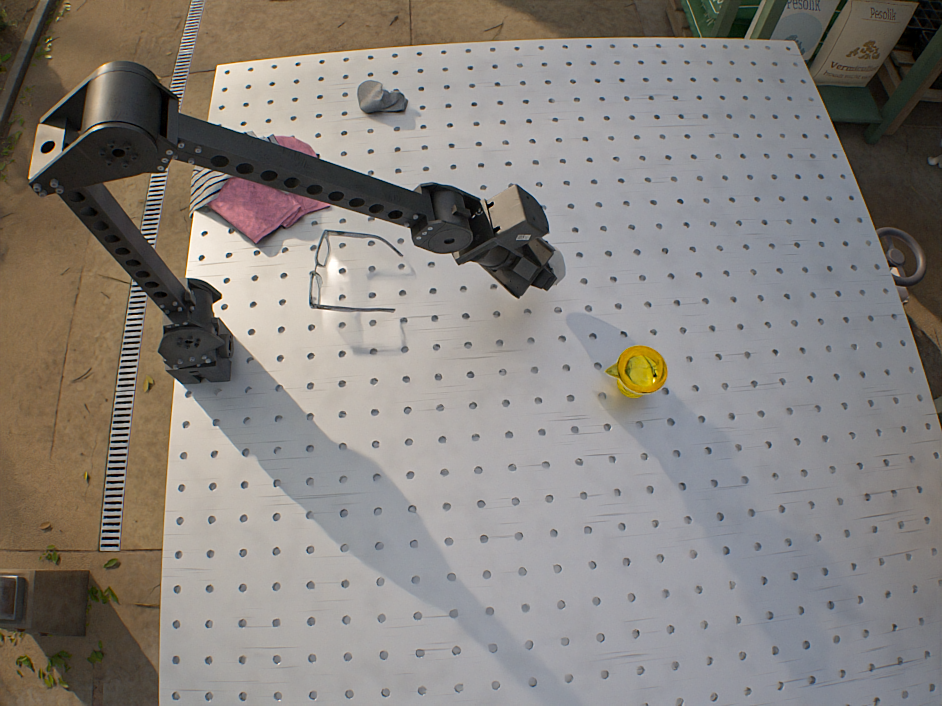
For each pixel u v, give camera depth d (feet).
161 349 2.913
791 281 3.552
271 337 3.445
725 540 3.024
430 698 2.778
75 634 5.311
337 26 8.276
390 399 3.310
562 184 3.800
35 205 7.264
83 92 1.786
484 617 2.911
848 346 3.399
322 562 3.008
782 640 2.840
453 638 2.877
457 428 3.250
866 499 3.119
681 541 3.028
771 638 2.845
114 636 5.458
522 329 3.449
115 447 6.234
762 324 3.451
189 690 2.780
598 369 3.403
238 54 8.119
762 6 6.175
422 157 3.883
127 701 5.246
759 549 3.020
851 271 3.578
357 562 3.008
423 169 3.872
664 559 2.997
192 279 2.904
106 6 8.650
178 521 3.103
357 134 3.958
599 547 3.024
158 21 8.451
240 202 3.642
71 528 5.827
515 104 4.040
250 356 3.405
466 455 3.198
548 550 3.023
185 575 2.980
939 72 6.490
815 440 3.203
